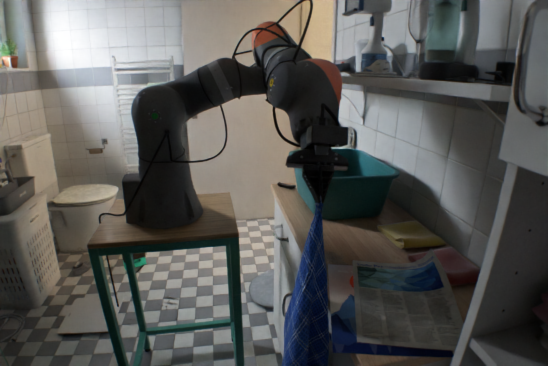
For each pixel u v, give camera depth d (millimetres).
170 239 970
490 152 746
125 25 2378
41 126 2417
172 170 1008
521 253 389
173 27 2450
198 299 1892
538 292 425
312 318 690
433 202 981
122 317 1719
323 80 656
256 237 2633
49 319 1660
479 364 454
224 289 1988
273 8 2397
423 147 1015
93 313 1701
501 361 381
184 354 1499
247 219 2933
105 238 957
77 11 2275
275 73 677
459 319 605
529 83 300
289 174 2876
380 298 677
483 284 400
